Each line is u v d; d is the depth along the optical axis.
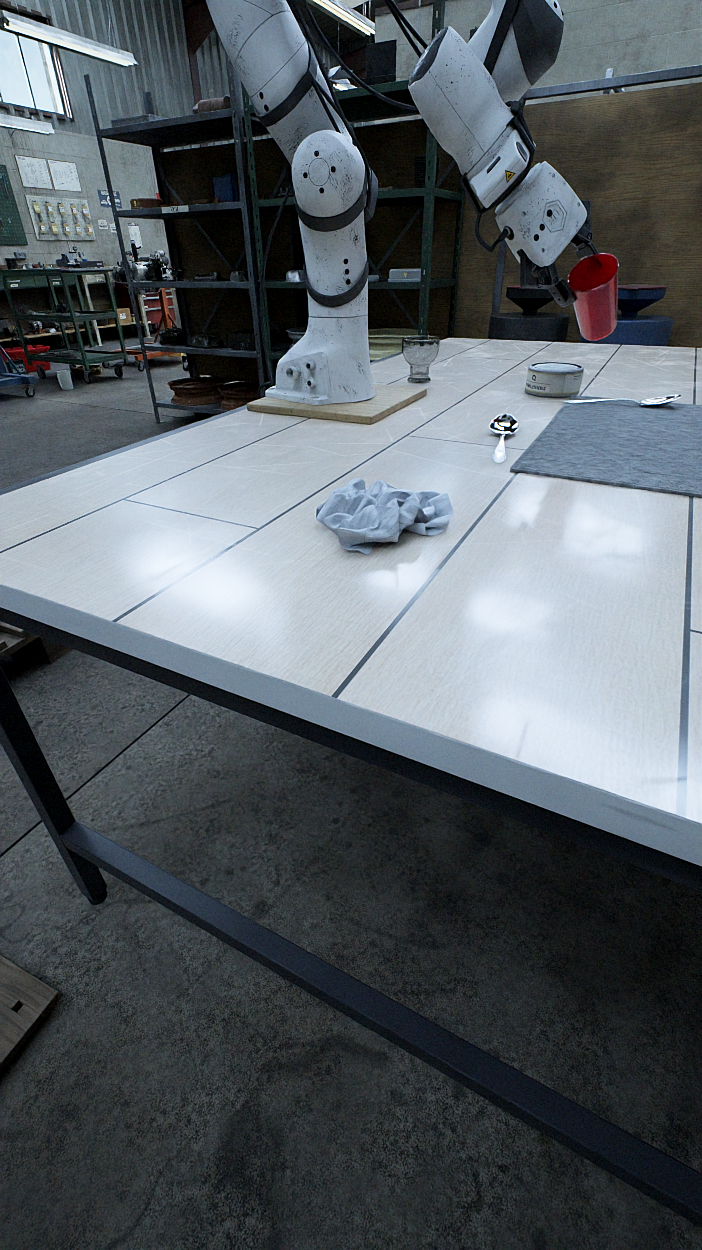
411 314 3.191
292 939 0.936
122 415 4.148
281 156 3.098
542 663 0.391
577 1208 0.667
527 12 0.672
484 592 0.474
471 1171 0.695
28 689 1.498
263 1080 0.776
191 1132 0.731
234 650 0.410
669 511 0.614
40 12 6.595
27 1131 0.735
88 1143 0.724
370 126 2.825
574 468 0.729
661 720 0.341
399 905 0.982
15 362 5.193
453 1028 0.824
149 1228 0.659
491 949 0.917
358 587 0.485
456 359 1.532
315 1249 0.643
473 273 2.937
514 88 0.734
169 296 8.581
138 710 1.420
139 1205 0.675
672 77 2.238
